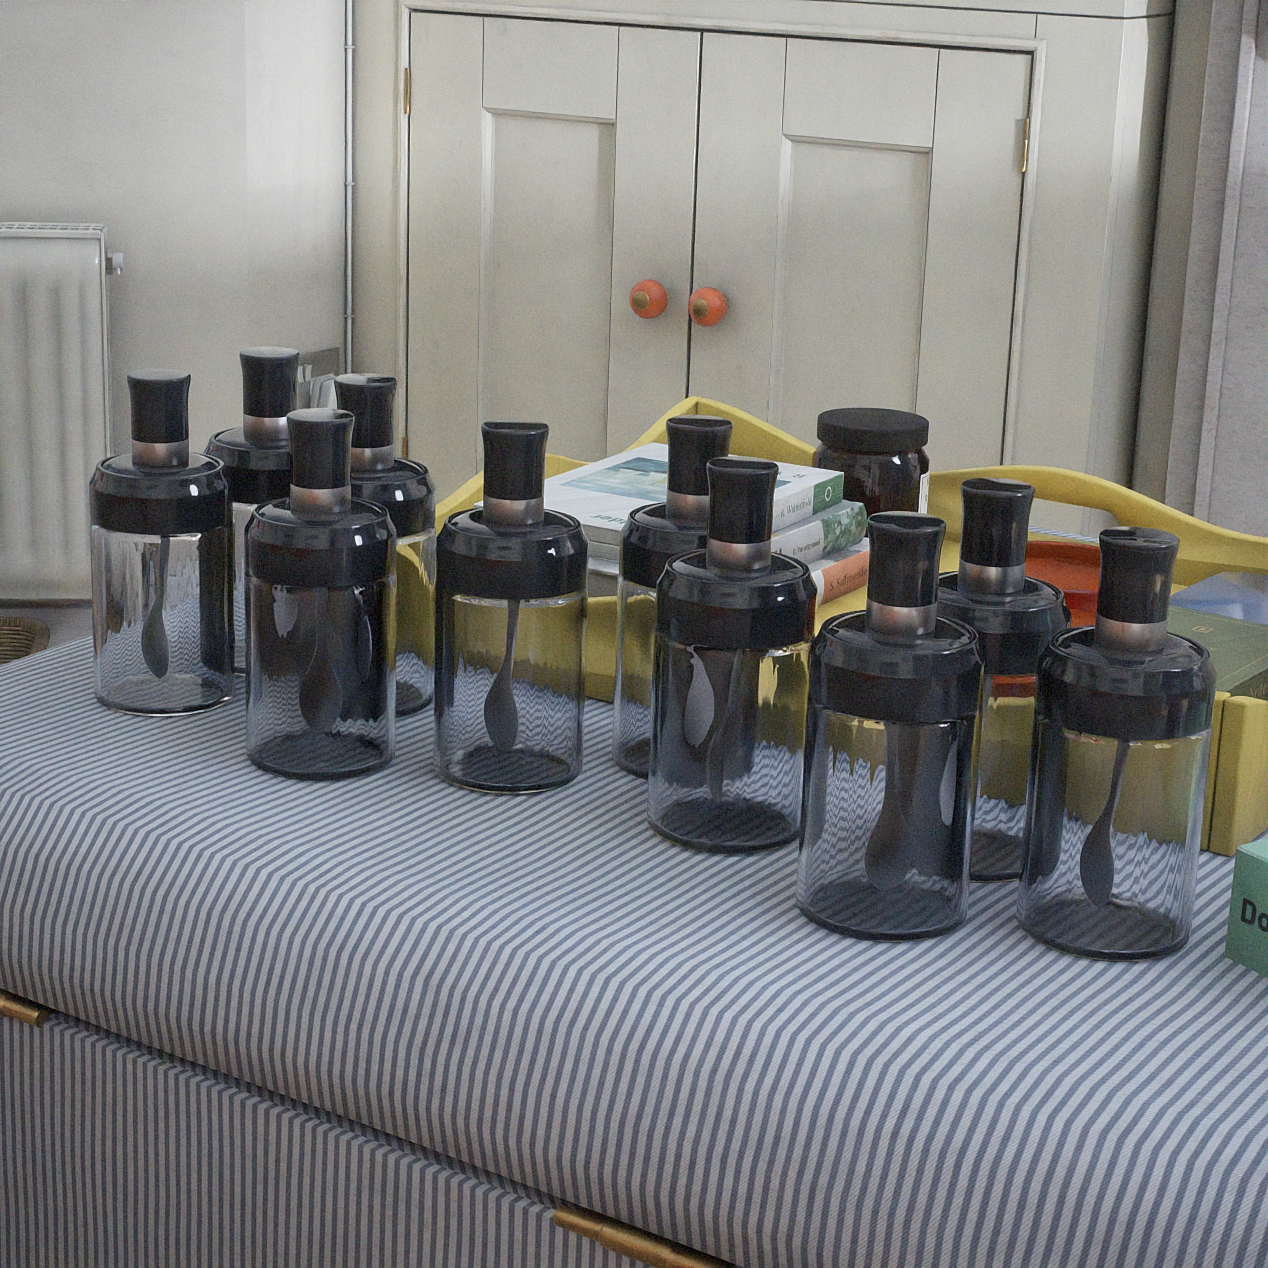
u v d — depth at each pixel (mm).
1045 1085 893
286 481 1276
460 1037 996
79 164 2671
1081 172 2405
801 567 1087
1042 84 2404
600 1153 959
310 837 1098
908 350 2552
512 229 2765
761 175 2582
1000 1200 872
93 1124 1123
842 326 2585
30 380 2634
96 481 1223
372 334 2883
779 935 1009
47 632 2647
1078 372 2453
